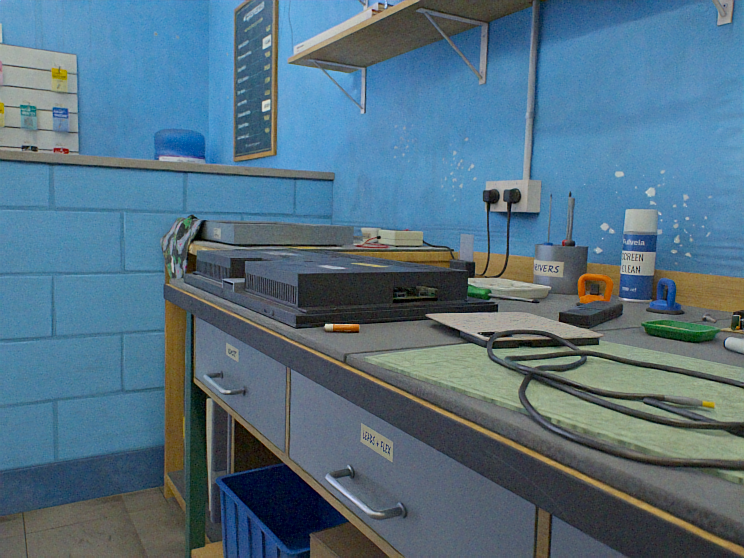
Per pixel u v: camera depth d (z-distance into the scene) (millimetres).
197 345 1324
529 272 1518
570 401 512
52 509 2038
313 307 857
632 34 1294
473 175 1726
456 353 678
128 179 2075
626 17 1305
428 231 1911
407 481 654
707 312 1087
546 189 1501
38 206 1957
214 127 3709
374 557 908
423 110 1918
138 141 3615
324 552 937
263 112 3001
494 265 1623
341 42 1892
